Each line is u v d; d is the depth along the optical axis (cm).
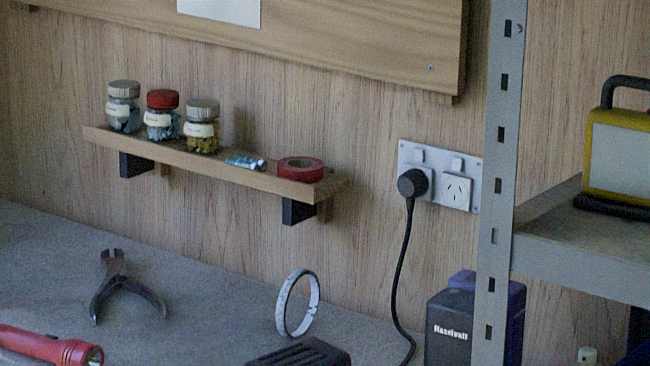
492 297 144.8
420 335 201.7
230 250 222.6
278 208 214.8
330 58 197.6
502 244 142.5
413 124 196.9
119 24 224.1
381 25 191.3
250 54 210.4
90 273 219.0
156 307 206.3
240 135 215.5
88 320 203.9
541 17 181.5
